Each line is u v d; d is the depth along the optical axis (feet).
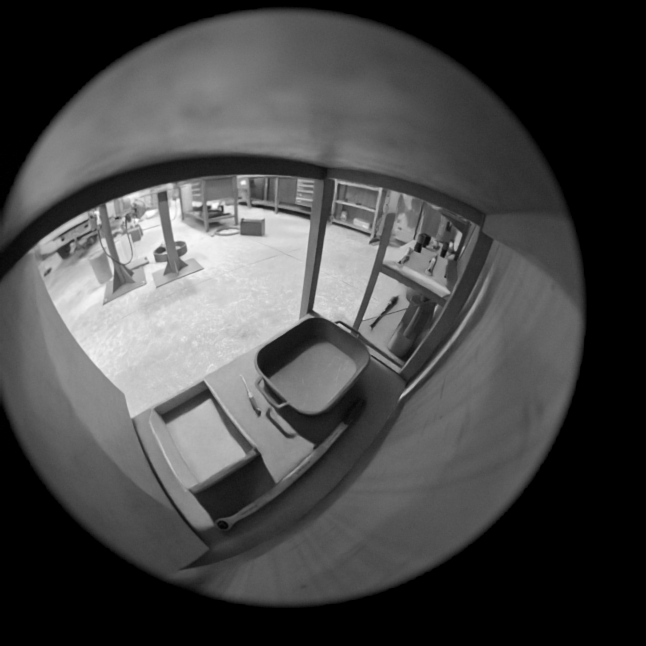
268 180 14.289
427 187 1.059
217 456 1.294
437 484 0.342
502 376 0.402
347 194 10.335
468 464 0.271
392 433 1.511
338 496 1.134
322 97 0.199
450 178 0.479
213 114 0.271
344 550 0.289
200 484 0.815
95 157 0.211
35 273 0.357
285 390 1.960
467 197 0.637
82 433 0.415
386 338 2.966
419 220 3.499
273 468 1.280
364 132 0.367
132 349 2.832
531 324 0.282
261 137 0.571
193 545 0.346
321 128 0.412
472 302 1.352
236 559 0.490
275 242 7.492
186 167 0.909
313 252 2.443
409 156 0.461
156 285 4.575
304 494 1.072
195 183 7.744
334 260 6.362
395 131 0.281
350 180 1.619
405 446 0.990
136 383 2.308
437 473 0.411
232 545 0.552
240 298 4.317
